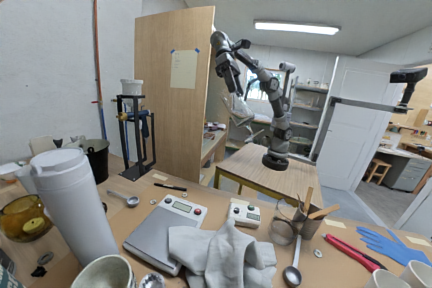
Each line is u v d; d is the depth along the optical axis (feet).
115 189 1.477
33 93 1.715
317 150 2.255
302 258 0.937
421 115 6.460
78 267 0.713
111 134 3.318
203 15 2.624
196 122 3.421
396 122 7.216
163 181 1.768
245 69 9.576
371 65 4.618
